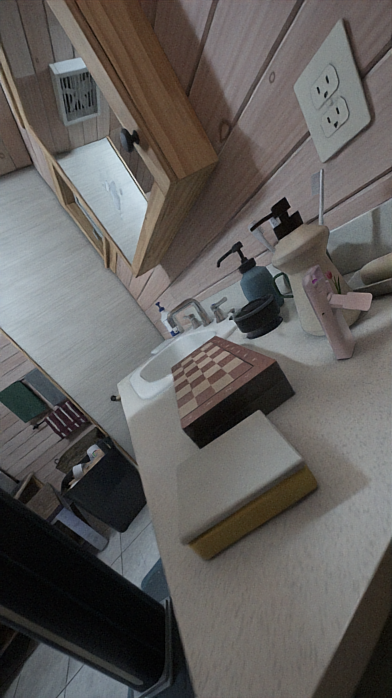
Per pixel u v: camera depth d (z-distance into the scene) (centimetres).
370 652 9.5
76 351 162.9
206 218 60.2
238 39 32.0
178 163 42.4
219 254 65.9
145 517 133.6
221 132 42.4
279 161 38.2
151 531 121.9
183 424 20.9
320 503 12.7
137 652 50.1
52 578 44.5
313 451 15.6
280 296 43.6
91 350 167.2
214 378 25.7
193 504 14.4
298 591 10.3
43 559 45.2
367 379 17.9
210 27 33.7
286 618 9.8
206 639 10.8
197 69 38.6
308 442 16.4
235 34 31.9
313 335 29.2
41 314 153.0
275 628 9.7
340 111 28.7
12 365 224.1
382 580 9.7
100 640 46.0
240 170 44.4
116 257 141.6
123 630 49.9
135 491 137.9
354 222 34.5
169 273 100.0
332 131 30.4
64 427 237.6
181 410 23.8
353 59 25.5
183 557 14.9
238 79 35.1
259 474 13.2
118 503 131.6
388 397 15.5
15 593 39.4
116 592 54.1
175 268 92.5
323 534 11.4
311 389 20.9
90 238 157.2
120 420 178.1
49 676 91.3
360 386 17.8
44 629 41.8
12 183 143.7
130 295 177.9
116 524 130.5
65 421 237.7
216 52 35.0
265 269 45.8
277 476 12.5
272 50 30.3
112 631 48.1
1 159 133.2
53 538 49.3
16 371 225.7
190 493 15.3
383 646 12.4
